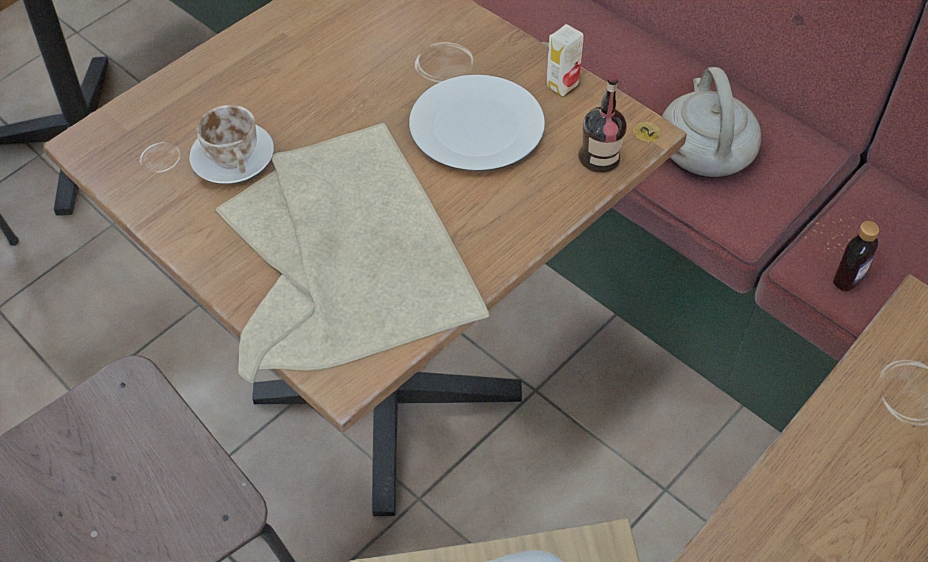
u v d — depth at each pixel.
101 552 1.562
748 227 1.938
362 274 1.501
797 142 2.067
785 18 1.992
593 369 2.298
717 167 1.959
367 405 1.387
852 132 2.024
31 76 2.861
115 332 2.353
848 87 1.975
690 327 2.209
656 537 2.066
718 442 2.190
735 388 2.222
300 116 1.689
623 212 2.051
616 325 2.365
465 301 1.473
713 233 1.932
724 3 2.075
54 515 1.596
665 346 2.316
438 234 1.543
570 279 2.426
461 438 2.200
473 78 1.716
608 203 1.593
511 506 2.109
